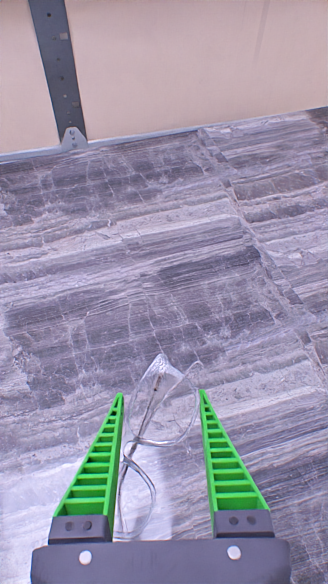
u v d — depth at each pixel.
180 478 0.588
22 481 0.583
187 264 0.776
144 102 1.102
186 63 1.041
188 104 1.137
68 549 0.207
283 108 1.222
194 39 0.997
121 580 0.194
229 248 0.797
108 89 1.049
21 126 1.078
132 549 0.206
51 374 0.662
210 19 0.968
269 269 0.774
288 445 0.614
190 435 0.618
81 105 1.056
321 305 0.736
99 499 0.239
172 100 1.116
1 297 0.732
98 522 0.226
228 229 0.820
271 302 0.737
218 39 1.010
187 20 0.958
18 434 0.615
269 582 0.195
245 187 0.879
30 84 0.995
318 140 0.959
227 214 0.840
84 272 0.762
